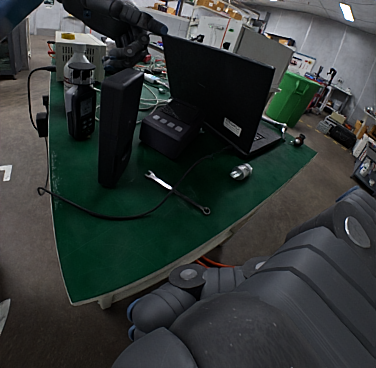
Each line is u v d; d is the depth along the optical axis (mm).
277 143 514
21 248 645
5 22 301
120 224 218
